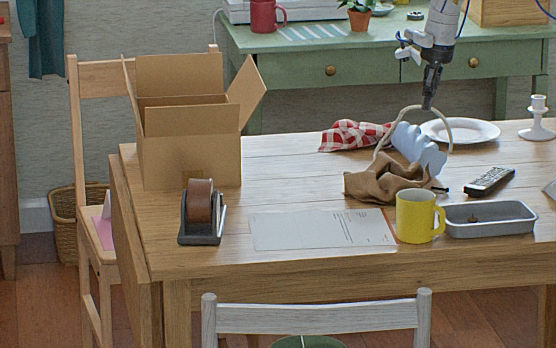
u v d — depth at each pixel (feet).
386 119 18.158
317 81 16.224
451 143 12.395
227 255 10.850
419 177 12.054
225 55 17.598
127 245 11.465
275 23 16.421
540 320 14.000
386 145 12.924
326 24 16.704
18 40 17.166
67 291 16.342
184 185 12.048
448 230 11.106
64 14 17.155
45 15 17.062
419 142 12.311
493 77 16.527
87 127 17.608
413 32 12.060
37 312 15.875
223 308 9.211
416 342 9.371
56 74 17.356
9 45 17.168
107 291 13.436
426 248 10.939
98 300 16.127
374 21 16.828
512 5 16.522
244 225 11.360
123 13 17.256
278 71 16.121
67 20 17.181
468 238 11.102
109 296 13.455
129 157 12.745
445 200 11.795
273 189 12.039
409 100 18.128
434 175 12.251
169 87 12.824
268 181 12.203
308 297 11.061
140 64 12.776
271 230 11.260
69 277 16.674
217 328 9.256
